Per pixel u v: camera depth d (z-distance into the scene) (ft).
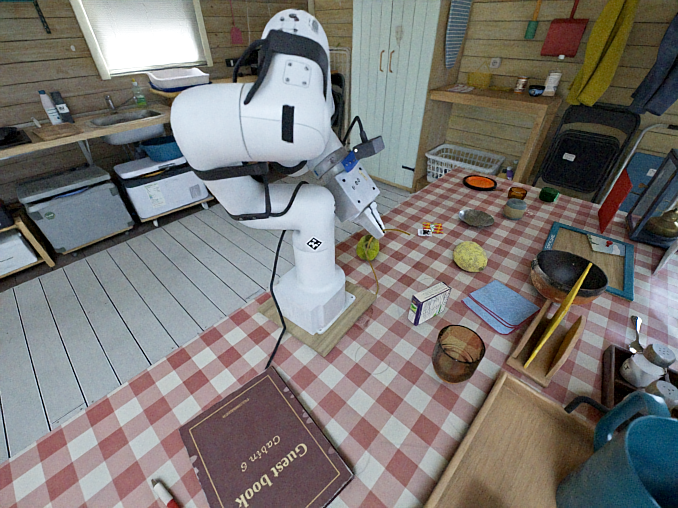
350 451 1.426
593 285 2.110
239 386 1.694
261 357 1.844
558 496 1.224
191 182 7.706
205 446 1.382
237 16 8.680
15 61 5.875
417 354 1.852
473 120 8.421
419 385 1.691
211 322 5.152
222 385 1.699
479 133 8.476
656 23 5.362
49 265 6.356
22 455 1.401
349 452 1.423
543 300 2.205
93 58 6.714
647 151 6.274
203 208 8.437
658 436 1.027
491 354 1.845
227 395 1.580
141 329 5.035
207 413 1.504
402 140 8.349
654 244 2.718
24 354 4.630
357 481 1.329
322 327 1.953
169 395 1.651
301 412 1.507
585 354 1.833
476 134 8.543
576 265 2.233
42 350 4.692
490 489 1.280
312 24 0.972
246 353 1.868
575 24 5.973
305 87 0.931
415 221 3.119
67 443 1.448
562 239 2.816
